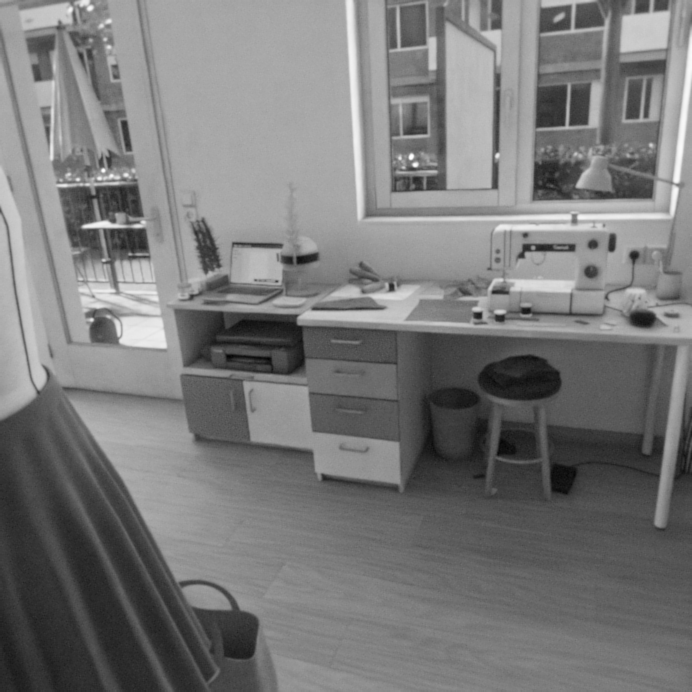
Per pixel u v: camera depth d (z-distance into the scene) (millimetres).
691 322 2033
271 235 2997
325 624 1880
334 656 1764
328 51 2606
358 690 1653
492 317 2211
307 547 2231
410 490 2533
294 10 2596
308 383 2465
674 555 2068
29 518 744
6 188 776
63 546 788
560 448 2772
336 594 1997
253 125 2835
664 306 2212
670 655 1694
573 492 2447
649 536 2168
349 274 2926
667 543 2127
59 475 799
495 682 1649
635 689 1602
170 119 2969
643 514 2286
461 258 2716
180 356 2902
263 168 2891
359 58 2701
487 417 2935
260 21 2661
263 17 2650
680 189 2286
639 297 2036
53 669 760
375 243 2828
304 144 2782
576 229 2114
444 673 1686
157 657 929
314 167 2804
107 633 832
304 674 1712
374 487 2570
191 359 2981
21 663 723
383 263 2849
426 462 2733
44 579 750
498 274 2684
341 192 2800
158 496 2609
